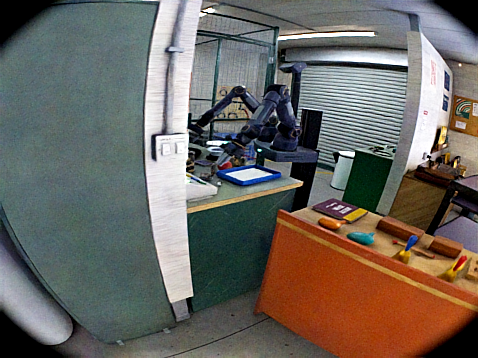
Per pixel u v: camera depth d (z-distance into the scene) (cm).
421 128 175.7
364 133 363.6
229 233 111.8
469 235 107.6
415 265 63.9
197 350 94.3
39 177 51.0
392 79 299.7
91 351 76.7
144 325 95.5
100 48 46.5
